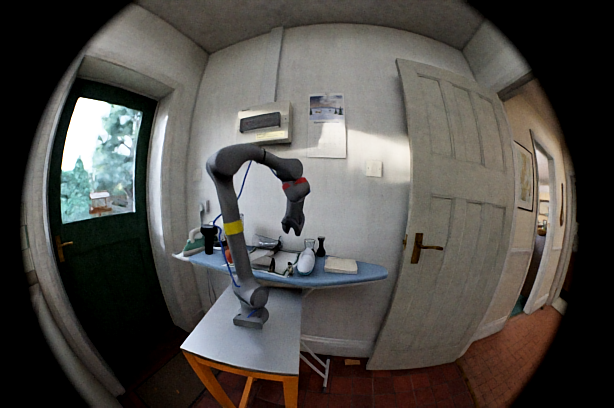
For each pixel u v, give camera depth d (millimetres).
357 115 757
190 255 795
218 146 976
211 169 319
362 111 746
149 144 831
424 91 516
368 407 529
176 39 473
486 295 531
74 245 328
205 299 1245
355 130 777
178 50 561
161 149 813
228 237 371
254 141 825
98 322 394
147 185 882
